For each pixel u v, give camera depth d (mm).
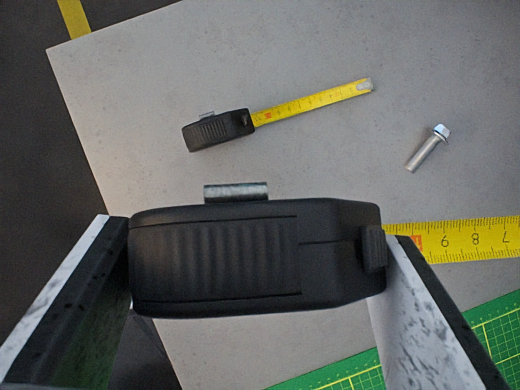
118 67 386
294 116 404
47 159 1234
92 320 78
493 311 442
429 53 407
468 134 419
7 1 1173
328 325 431
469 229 130
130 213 402
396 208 422
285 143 406
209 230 82
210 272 81
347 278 86
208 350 424
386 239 106
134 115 392
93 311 78
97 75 385
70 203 1254
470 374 66
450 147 419
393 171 418
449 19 405
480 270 437
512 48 413
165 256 83
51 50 379
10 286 1267
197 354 423
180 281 81
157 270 83
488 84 415
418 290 87
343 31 398
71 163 1241
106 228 100
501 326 444
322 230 84
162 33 385
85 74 384
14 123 1214
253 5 389
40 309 72
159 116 394
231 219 84
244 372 429
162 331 418
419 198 423
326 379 435
